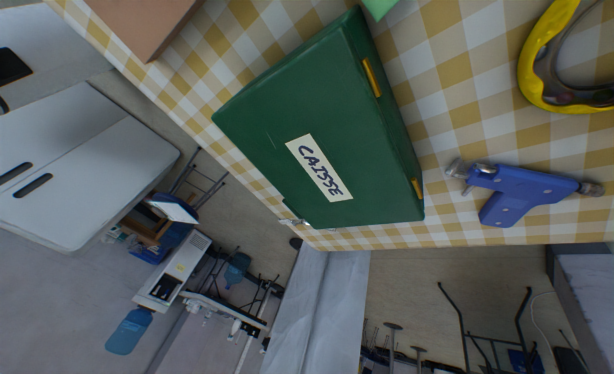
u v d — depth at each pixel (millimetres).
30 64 855
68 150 1248
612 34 148
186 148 1646
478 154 239
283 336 1258
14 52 816
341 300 1200
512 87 186
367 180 208
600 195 218
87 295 2300
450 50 180
